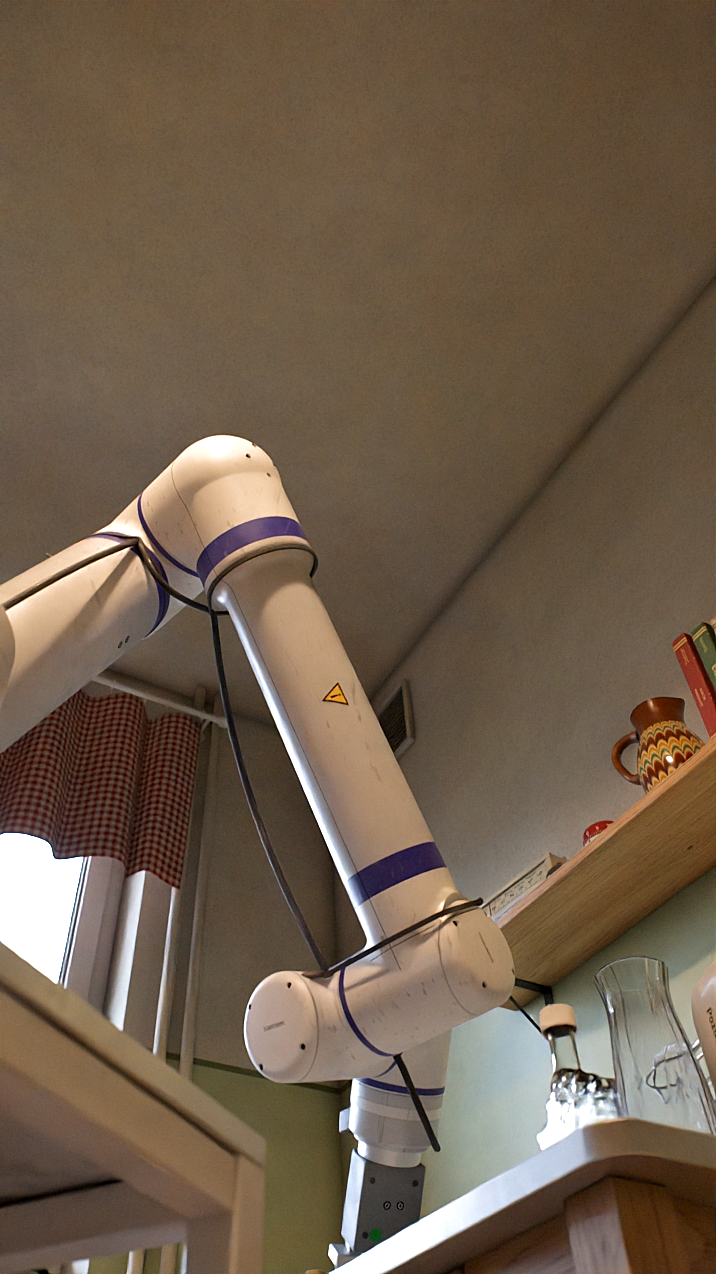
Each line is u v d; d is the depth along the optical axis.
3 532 2.402
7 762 2.280
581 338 2.103
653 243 1.971
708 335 1.962
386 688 2.751
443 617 2.586
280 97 1.775
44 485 2.314
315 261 1.976
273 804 2.685
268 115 1.794
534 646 2.132
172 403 2.180
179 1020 2.122
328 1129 2.124
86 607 0.967
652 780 1.428
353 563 2.496
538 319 2.072
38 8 1.673
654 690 1.725
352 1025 0.911
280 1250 1.905
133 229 1.924
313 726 0.970
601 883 1.479
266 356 2.111
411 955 0.881
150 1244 0.502
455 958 0.856
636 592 1.873
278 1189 1.982
